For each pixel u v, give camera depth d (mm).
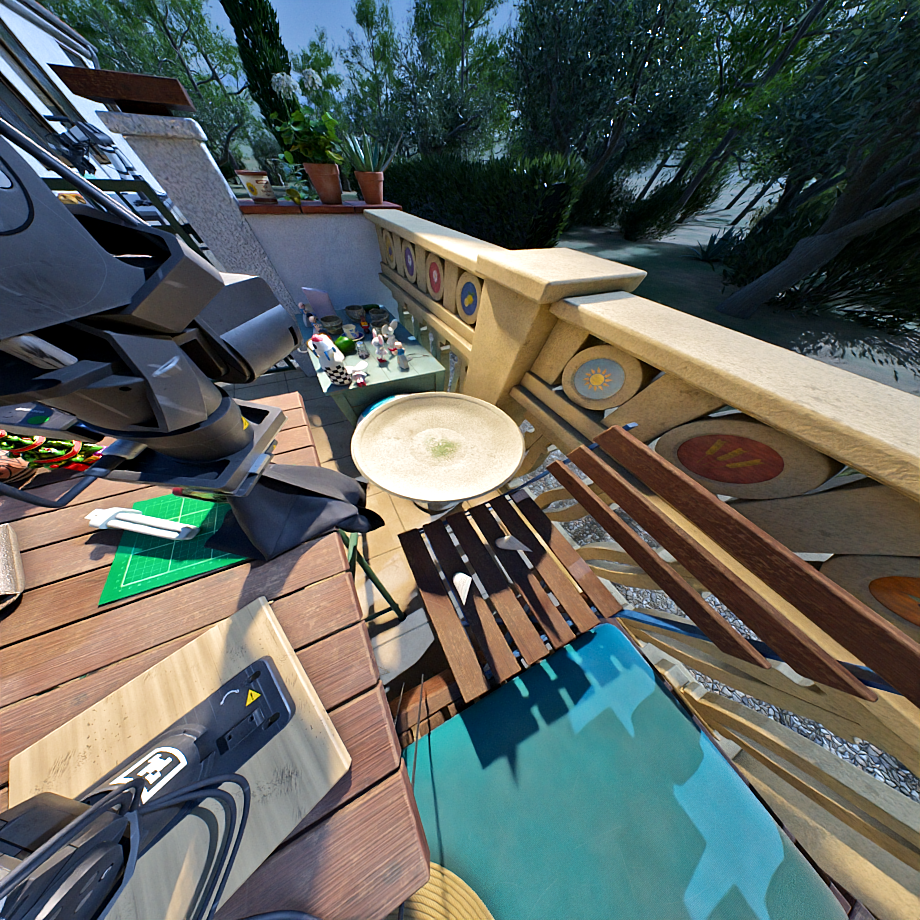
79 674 238
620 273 396
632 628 725
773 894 351
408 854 182
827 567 284
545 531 589
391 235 947
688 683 669
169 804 154
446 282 739
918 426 211
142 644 254
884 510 232
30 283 62
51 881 111
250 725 203
